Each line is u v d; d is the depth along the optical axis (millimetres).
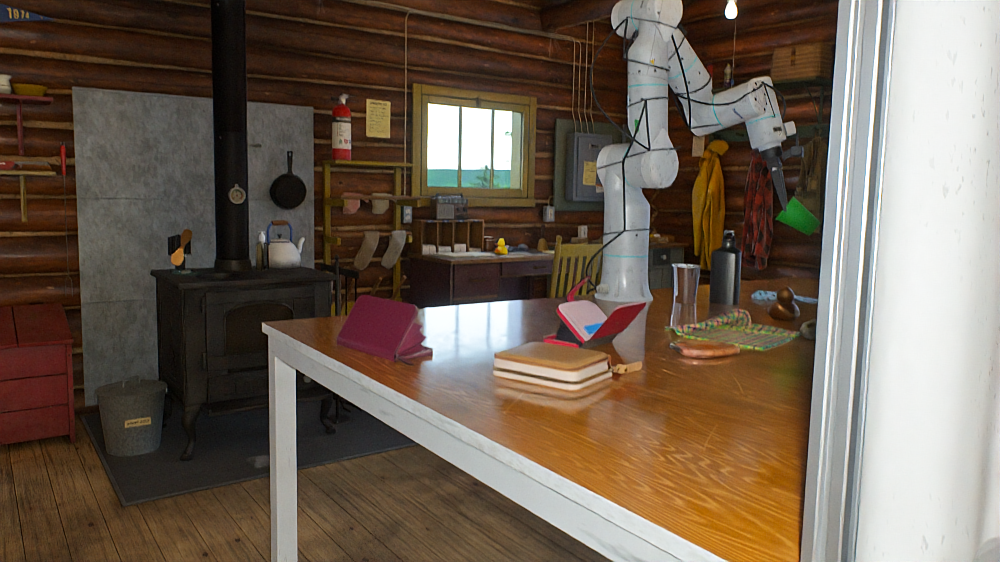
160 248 3821
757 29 5207
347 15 4337
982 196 532
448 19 4788
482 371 1190
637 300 1980
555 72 5284
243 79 3457
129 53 3700
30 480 2890
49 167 3446
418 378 1137
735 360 1308
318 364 1338
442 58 4736
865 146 483
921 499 538
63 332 3297
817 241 4916
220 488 2853
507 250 4909
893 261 499
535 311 1791
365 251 4327
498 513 2686
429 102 4677
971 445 568
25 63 3448
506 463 840
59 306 3541
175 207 3843
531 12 5118
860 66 490
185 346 3082
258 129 4052
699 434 901
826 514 525
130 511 2638
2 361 3127
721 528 649
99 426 3526
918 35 485
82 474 2960
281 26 4122
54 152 3561
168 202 3821
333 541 2447
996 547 695
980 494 601
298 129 4182
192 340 3095
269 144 4095
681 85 2050
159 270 3458
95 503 2697
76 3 3538
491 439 867
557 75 5302
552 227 5460
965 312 535
